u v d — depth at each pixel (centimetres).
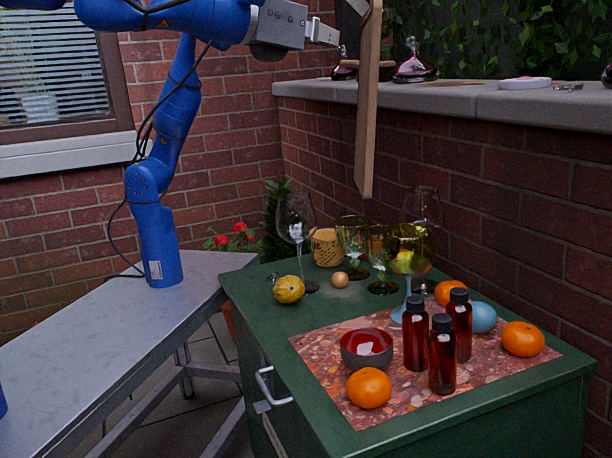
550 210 93.3
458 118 112.3
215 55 207.6
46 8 60.8
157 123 121.8
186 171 215.3
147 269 134.6
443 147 119.3
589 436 95.2
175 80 115.2
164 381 165.6
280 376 88.2
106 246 210.6
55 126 194.1
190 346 211.6
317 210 203.5
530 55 141.5
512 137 98.5
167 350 111.7
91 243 208.0
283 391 97.0
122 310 124.1
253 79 216.1
